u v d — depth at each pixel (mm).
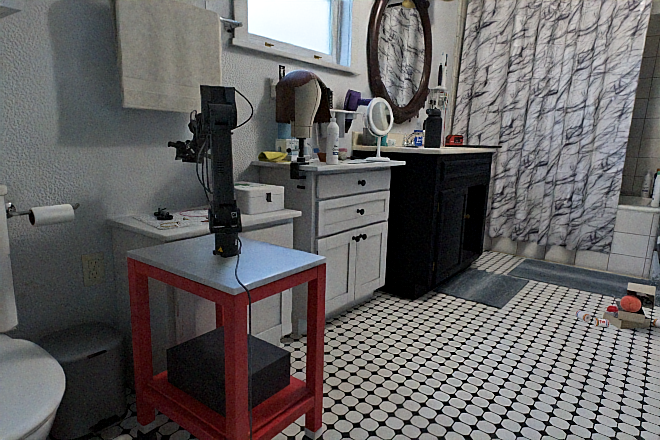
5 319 1105
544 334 2077
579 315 2263
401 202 2415
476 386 1621
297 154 1984
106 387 1312
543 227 3220
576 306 2445
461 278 2833
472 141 3504
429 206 2313
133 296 1154
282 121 1819
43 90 1280
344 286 2091
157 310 1367
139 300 1154
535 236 3371
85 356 1247
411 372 1702
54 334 1343
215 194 1106
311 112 1715
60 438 1265
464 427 1391
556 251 3298
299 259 1108
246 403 968
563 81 3062
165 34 1455
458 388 1604
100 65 1392
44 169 1309
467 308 2363
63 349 1251
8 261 1095
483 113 3467
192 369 1126
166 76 1477
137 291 1146
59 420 1253
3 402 782
